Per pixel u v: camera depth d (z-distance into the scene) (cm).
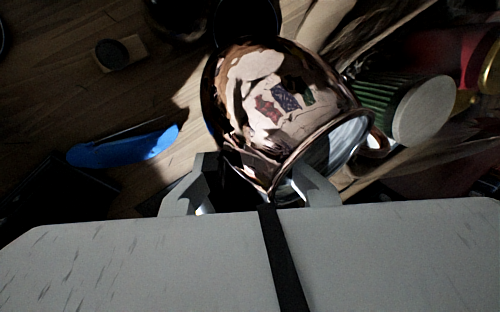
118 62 22.1
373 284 6.3
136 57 27.2
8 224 21.4
